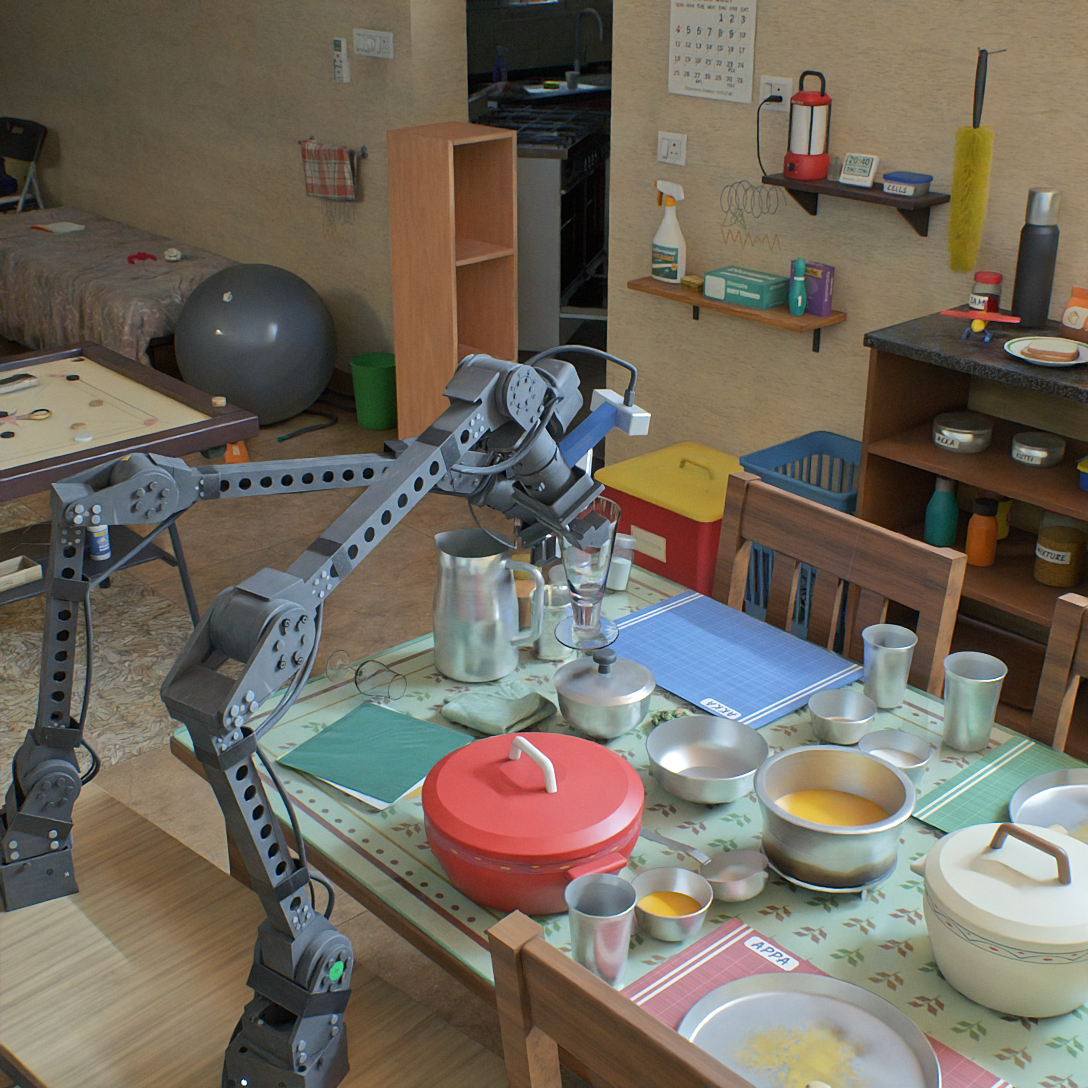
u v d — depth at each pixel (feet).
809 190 12.147
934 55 11.531
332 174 17.534
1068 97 10.814
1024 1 10.870
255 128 18.979
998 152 11.345
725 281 13.067
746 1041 4.832
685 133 13.631
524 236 18.874
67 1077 5.343
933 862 5.095
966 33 11.281
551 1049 4.639
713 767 6.342
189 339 17.017
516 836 5.266
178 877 6.417
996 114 11.274
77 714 11.695
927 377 11.601
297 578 4.633
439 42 16.442
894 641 6.864
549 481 5.547
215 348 16.839
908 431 11.612
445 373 15.635
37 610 13.365
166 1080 5.330
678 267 13.650
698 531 12.878
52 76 22.840
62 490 5.844
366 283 18.054
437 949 5.318
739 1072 4.706
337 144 17.738
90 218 22.299
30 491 10.556
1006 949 4.797
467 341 16.561
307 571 4.686
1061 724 6.606
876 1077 4.686
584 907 5.152
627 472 13.587
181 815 10.431
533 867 5.255
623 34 13.876
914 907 5.515
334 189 17.543
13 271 20.119
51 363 13.130
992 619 12.484
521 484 5.759
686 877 5.471
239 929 6.099
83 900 6.272
